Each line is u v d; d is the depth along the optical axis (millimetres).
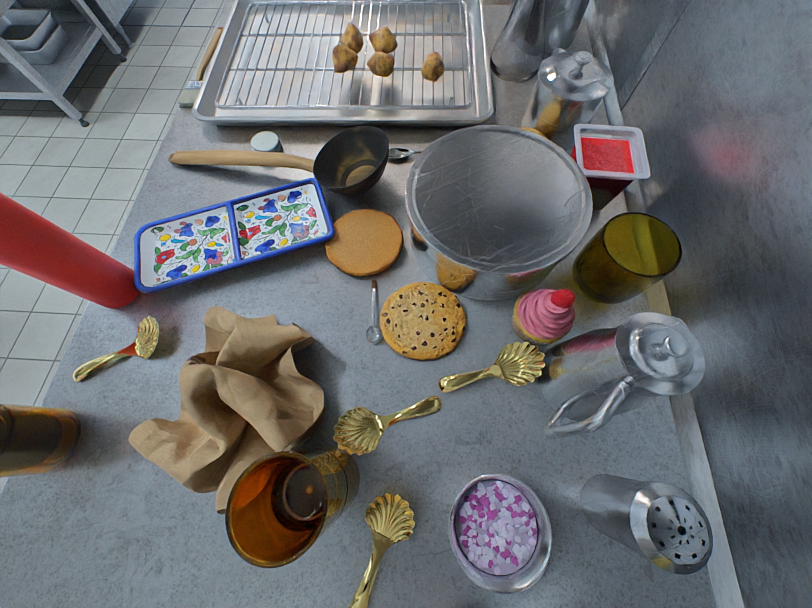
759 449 262
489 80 489
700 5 344
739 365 282
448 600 281
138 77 1849
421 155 365
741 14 297
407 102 507
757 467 263
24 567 295
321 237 391
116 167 1602
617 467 317
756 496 263
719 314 304
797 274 242
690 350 223
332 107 473
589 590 282
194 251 404
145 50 1938
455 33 534
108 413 344
